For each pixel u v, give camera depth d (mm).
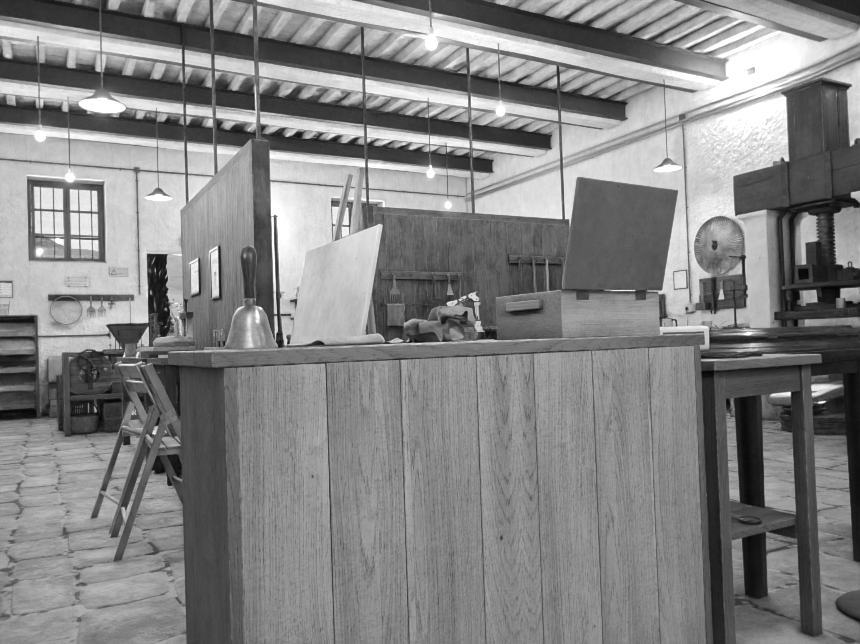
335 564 1266
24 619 2283
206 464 1319
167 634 2122
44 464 5472
